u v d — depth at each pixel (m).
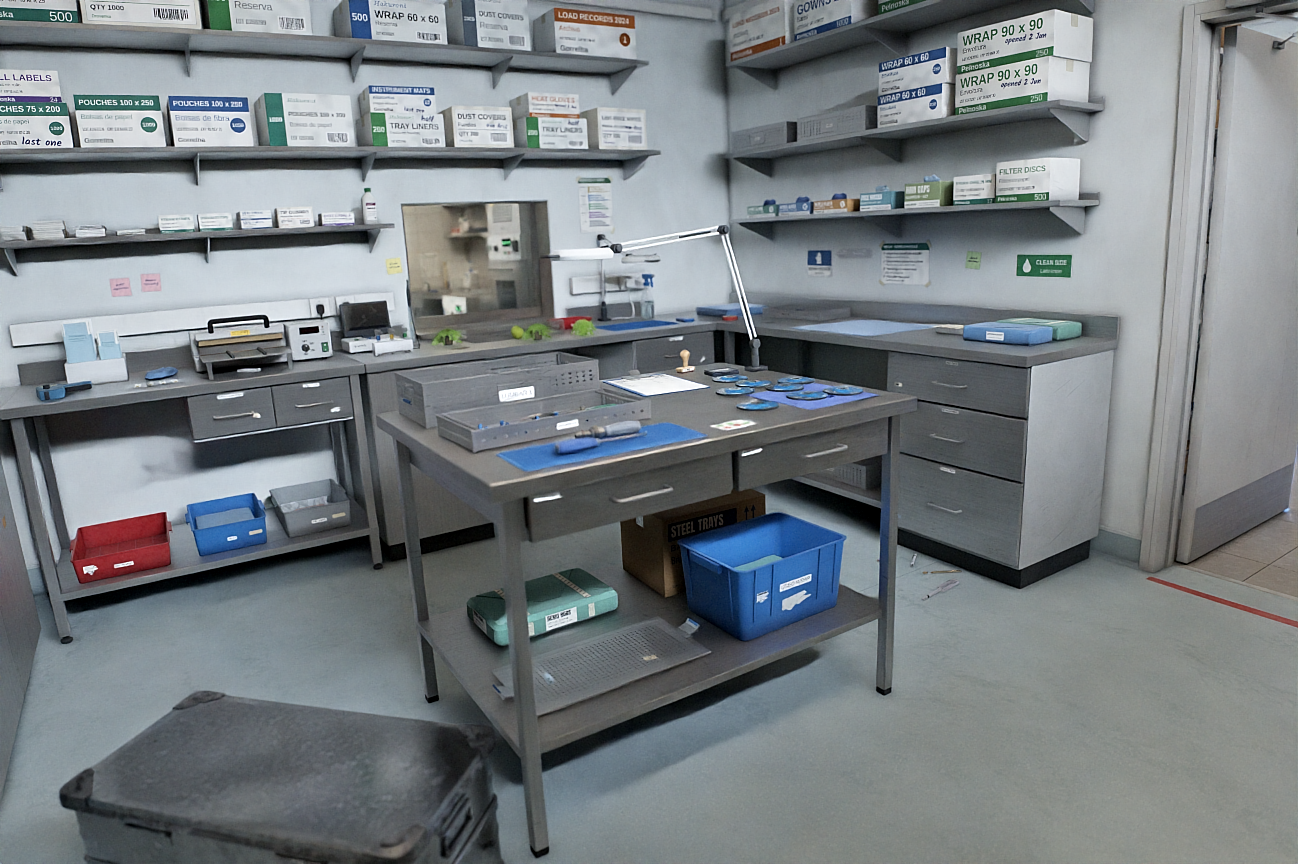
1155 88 2.880
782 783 2.068
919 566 3.358
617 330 4.129
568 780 2.118
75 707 2.528
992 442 3.022
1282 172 3.132
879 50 3.906
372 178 3.911
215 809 1.522
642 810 1.992
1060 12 2.874
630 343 4.123
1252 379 3.274
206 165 3.520
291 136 3.420
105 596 3.388
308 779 1.608
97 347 3.411
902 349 3.293
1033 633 2.757
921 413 3.287
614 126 4.232
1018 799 1.954
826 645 2.756
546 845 1.850
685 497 1.890
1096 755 2.097
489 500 1.608
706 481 1.915
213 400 3.100
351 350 3.702
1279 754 2.039
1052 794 1.963
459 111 3.792
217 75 3.481
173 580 3.539
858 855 1.808
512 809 2.014
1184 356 3.010
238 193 3.608
